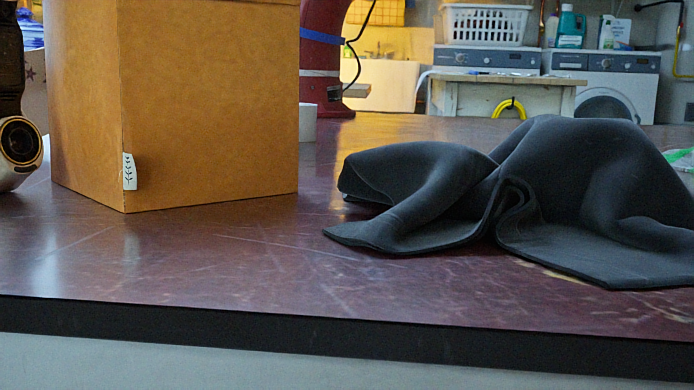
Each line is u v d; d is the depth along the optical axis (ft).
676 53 14.665
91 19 1.520
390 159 1.494
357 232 1.311
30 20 9.590
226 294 1.033
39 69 2.390
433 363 0.959
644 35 16.438
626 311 1.025
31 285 1.040
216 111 1.653
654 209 1.355
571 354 0.935
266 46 1.721
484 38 14.491
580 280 1.170
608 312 1.017
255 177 1.757
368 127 3.903
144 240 1.320
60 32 1.618
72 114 1.641
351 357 0.970
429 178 1.431
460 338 0.946
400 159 1.482
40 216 1.482
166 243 1.304
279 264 1.196
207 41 1.610
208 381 1.031
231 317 0.972
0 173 1.609
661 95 15.278
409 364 0.995
